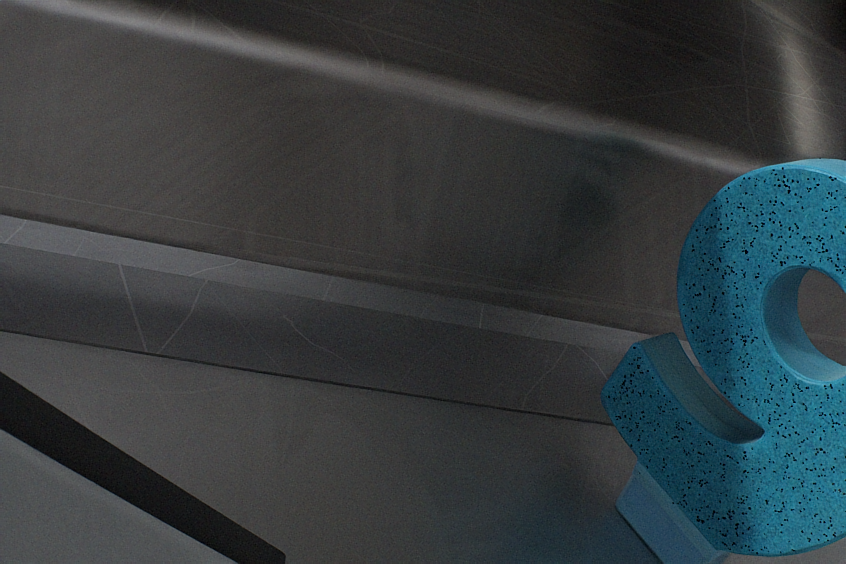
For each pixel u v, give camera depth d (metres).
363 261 0.222
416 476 0.214
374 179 0.211
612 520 0.224
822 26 0.289
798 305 0.248
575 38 0.231
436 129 0.206
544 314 0.239
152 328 0.219
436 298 0.246
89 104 0.192
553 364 0.254
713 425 0.210
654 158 0.218
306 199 0.211
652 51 0.240
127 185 0.203
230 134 0.200
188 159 0.202
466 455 0.223
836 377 0.192
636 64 0.233
